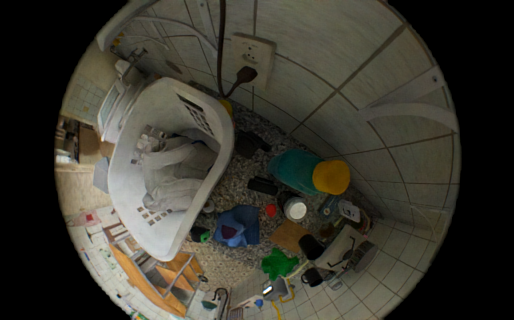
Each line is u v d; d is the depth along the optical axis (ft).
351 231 1.194
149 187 0.882
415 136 0.187
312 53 0.325
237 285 3.735
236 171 1.412
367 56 0.171
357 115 0.452
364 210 1.444
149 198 0.898
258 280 3.162
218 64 0.378
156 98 0.763
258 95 0.903
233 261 3.911
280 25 0.256
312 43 0.277
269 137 1.463
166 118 1.041
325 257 1.171
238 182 1.402
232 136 0.617
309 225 1.392
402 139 0.279
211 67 0.793
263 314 1.305
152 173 0.887
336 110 0.541
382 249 0.818
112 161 0.549
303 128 0.968
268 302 1.760
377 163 0.589
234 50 0.474
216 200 1.371
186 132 1.408
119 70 0.855
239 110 1.295
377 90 0.251
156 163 0.879
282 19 0.223
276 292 1.682
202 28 0.360
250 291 2.779
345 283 0.919
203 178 1.092
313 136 0.976
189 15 0.237
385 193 0.745
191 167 1.058
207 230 1.283
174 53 0.705
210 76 0.960
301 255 1.344
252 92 0.905
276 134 1.330
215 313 2.053
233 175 1.406
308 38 0.264
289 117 0.950
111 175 0.557
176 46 0.580
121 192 0.671
